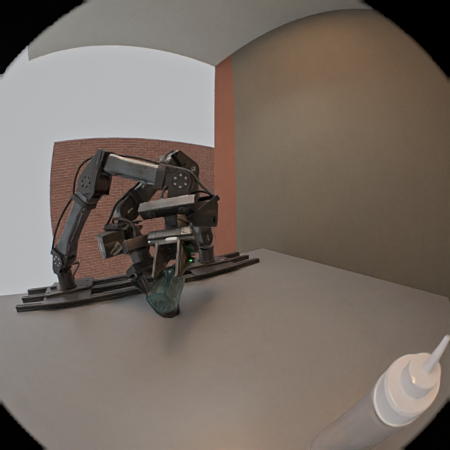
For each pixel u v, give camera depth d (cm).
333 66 50.8
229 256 87.5
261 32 69.7
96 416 10.0
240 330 35.2
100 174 36.6
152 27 52.8
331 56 47.3
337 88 56.8
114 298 45.1
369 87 41.6
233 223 146.7
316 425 10.9
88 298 38.8
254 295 50.7
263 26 60.8
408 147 38.9
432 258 37.1
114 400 14.4
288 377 21.3
